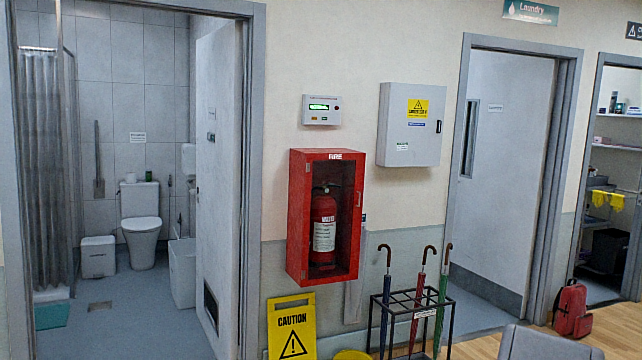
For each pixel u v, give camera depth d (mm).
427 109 2545
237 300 2496
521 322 3543
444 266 2939
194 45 4294
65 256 3605
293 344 2480
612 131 4678
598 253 4349
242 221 2355
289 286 2477
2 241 1857
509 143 3628
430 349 3026
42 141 3456
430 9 2567
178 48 4550
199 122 3094
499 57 3901
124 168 4524
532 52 2968
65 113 3361
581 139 3334
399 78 2556
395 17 2477
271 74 2229
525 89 3476
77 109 4257
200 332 3172
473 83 3954
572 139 3290
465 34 2690
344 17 2346
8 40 1751
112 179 4493
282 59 2240
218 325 2768
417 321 2734
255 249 2340
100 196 4465
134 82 4429
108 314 3367
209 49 2752
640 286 4008
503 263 3721
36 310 3360
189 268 3454
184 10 2049
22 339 1941
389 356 2502
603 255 4305
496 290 3795
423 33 2574
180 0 1982
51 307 3415
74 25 4132
